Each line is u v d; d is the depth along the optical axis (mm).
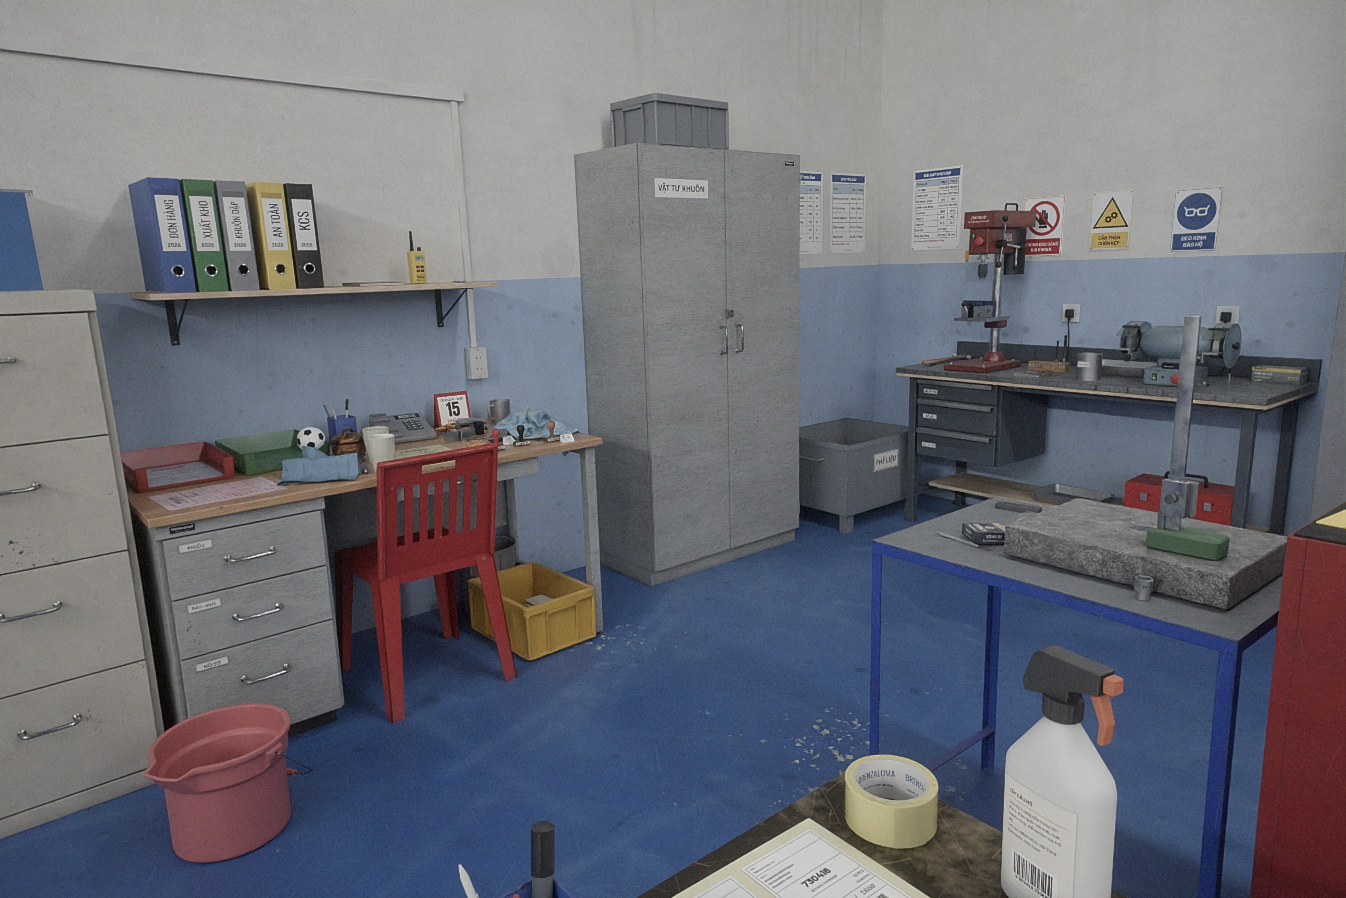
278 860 2107
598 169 3584
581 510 3985
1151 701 2718
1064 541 1697
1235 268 3729
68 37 2594
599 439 3126
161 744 2163
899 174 4882
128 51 2670
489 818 2229
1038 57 4214
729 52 4161
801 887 877
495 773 2422
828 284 4842
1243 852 2051
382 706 2811
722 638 3229
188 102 2798
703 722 2651
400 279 3301
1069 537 1705
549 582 3423
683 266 3584
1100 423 4249
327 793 2361
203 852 2094
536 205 3621
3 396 2108
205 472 2745
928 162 4735
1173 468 1610
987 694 2344
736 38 4177
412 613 3525
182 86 2782
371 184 3186
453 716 2733
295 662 2569
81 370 2195
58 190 2624
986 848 930
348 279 3180
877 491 4496
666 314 3562
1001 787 2301
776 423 4072
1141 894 1923
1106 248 4101
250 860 2111
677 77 3988
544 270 3688
